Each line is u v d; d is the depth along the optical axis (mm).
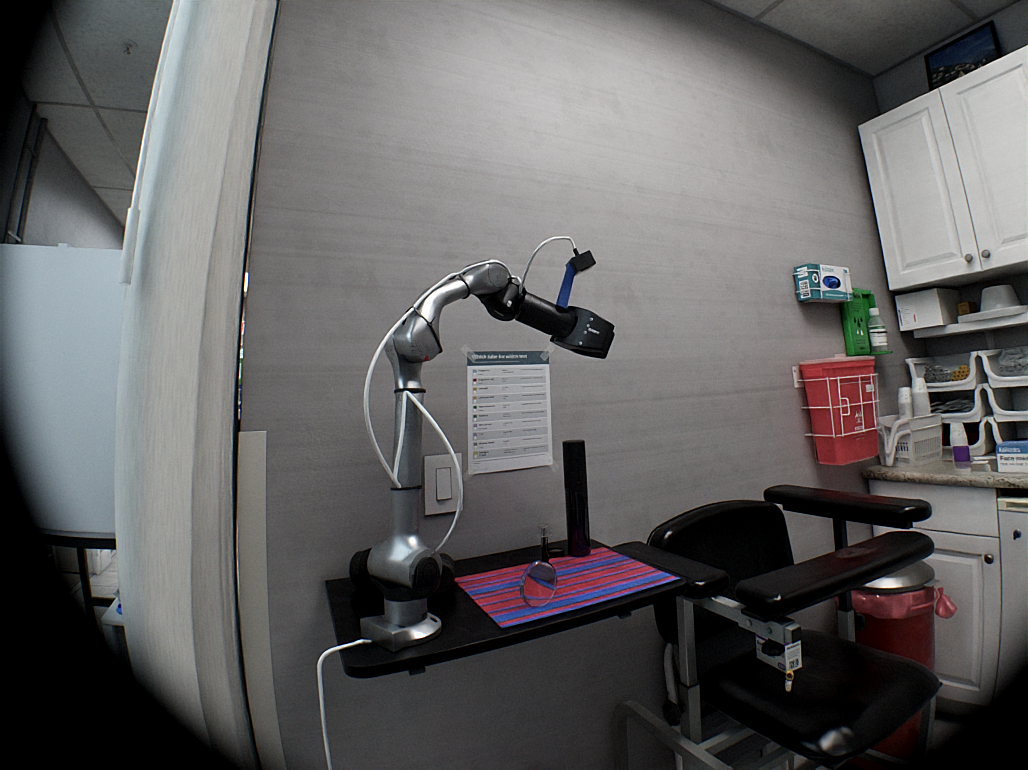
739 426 1594
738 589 877
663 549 1187
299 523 983
